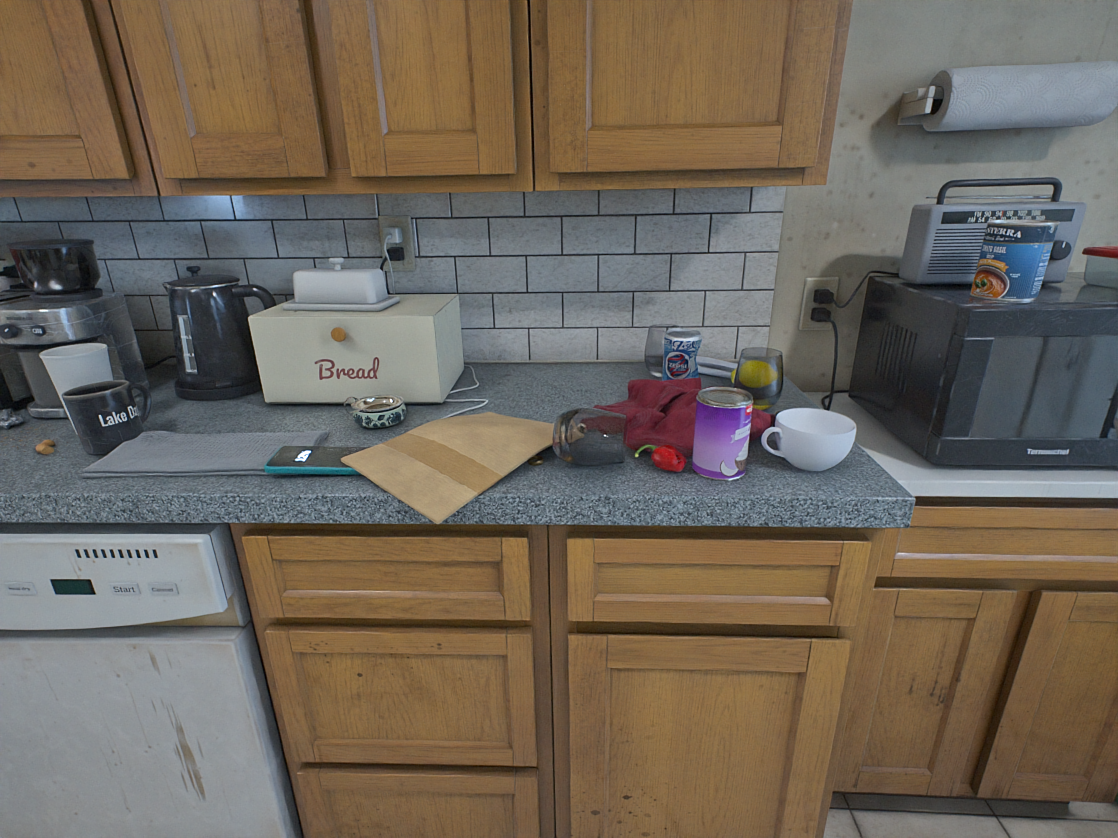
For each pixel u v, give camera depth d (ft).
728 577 2.767
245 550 2.797
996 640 3.587
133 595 2.849
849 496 2.531
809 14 2.785
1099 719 3.795
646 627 2.946
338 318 3.461
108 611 2.889
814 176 3.092
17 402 3.713
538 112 3.039
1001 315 2.941
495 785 3.290
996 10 3.646
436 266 4.305
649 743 3.161
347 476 2.788
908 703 3.821
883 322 3.779
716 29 2.841
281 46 2.924
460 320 4.441
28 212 4.297
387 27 2.896
